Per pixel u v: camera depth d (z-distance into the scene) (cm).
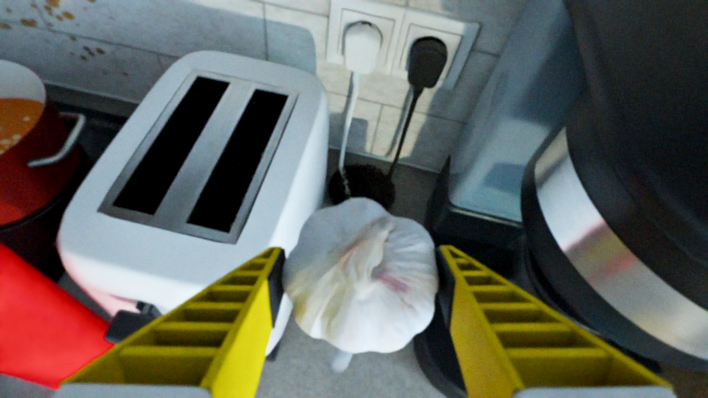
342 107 51.1
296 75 37.4
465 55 40.7
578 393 6.7
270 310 11.6
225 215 35.6
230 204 36.3
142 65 51.7
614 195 17.3
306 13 41.2
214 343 8.9
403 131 49.2
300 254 11.7
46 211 45.9
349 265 10.5
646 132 15.5
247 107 34.8
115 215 27.1
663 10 21.9
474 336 9.2
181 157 36.4
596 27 19.7
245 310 9.5
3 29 51.0
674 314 17.1
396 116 50.5
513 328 8.7
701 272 15.2
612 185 17.3
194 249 26.4
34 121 47.9
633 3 21.8
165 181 34.5
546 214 21.7
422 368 40.2
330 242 11.2
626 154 15.0
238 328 8.7
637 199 14.8
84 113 54.8
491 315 9.5
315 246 11.5
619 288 18.5
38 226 44.7
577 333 8.5
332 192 51.9
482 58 41.5
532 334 8.6
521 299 10.1
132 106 57.3
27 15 48.3
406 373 41.4
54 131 44.1
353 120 52.6
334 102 50.6
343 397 39.4
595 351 7.8
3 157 38.5
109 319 40.7
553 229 21.2
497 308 9.5
